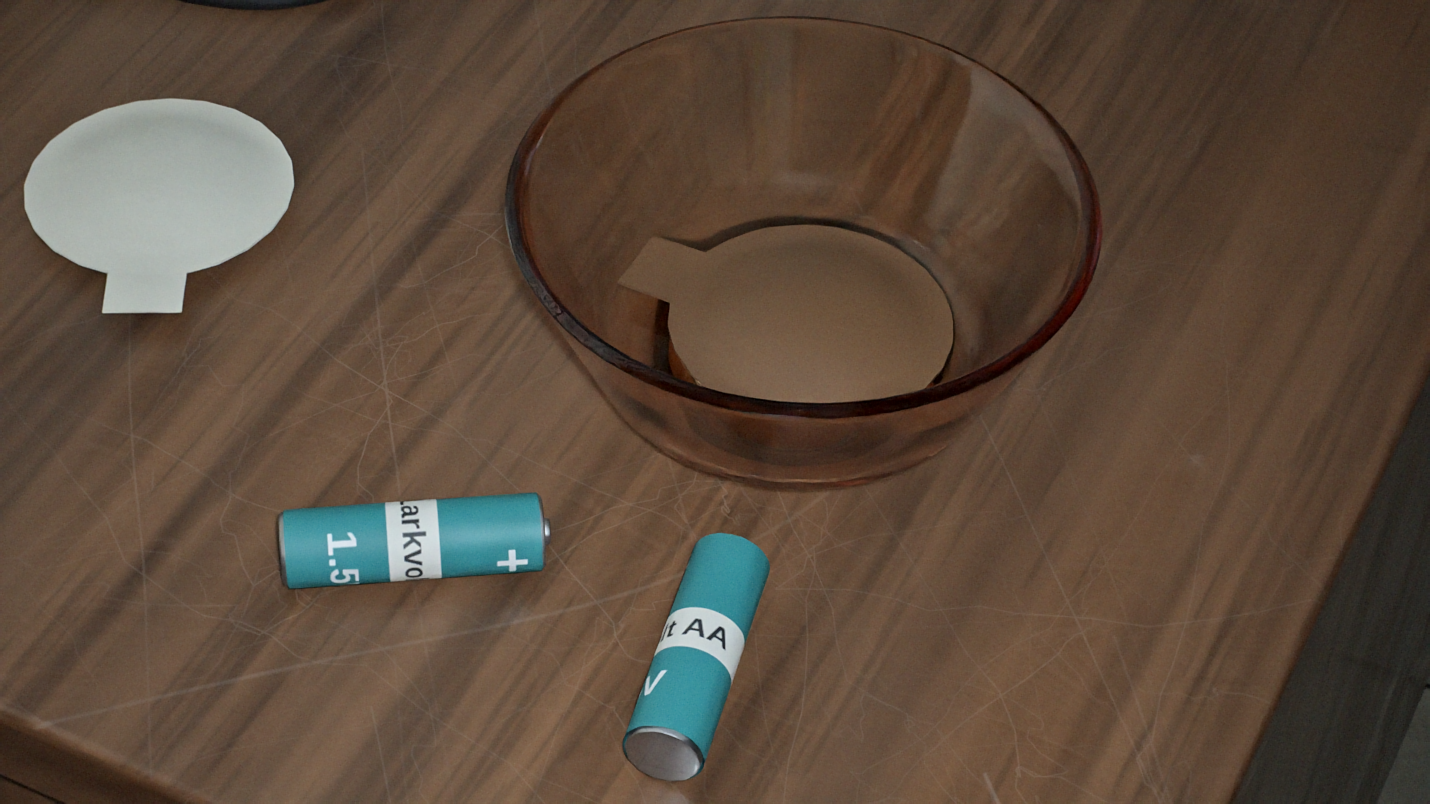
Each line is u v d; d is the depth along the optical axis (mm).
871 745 536
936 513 576
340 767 528
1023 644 554
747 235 604
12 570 558
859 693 544
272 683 541
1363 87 673
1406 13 693
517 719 537
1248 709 545
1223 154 655
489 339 606
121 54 666
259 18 676
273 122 651
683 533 570
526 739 534
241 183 624
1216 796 531
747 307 584
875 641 553
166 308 601
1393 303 623
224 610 553
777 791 528
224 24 674
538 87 663
